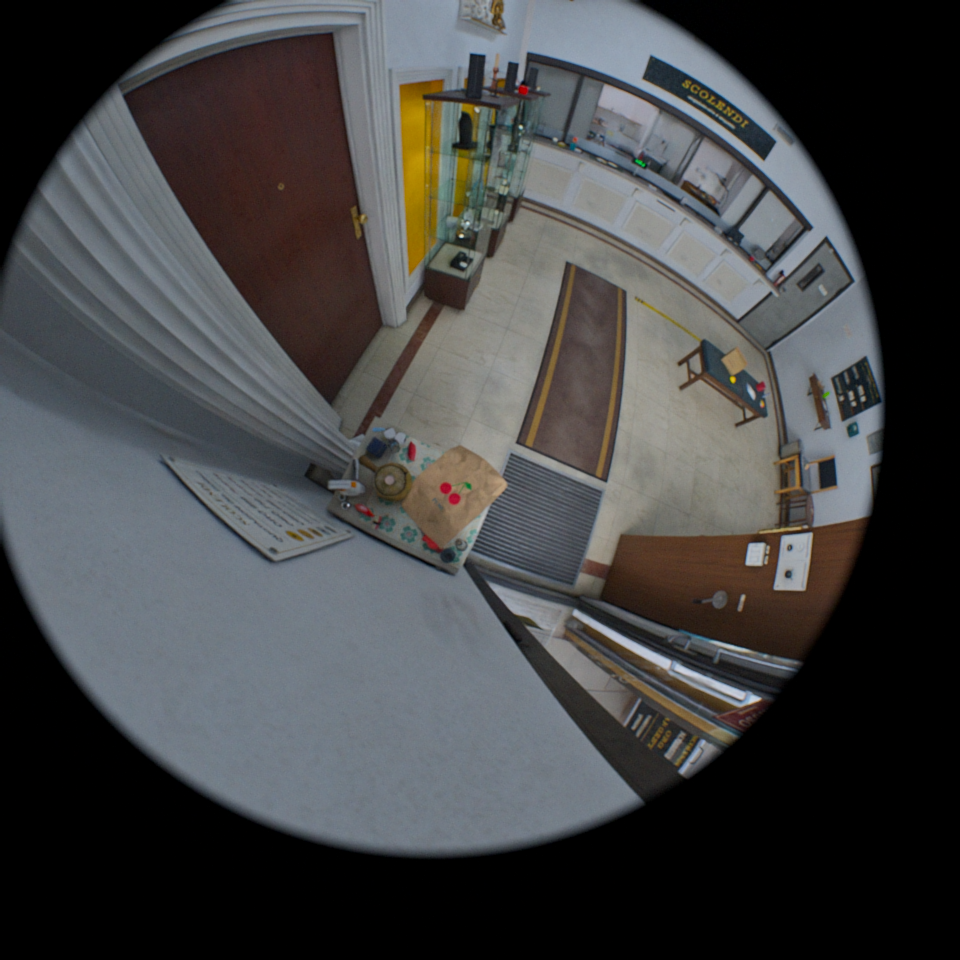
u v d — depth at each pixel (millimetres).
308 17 219
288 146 636
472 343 2167
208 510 363
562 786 65
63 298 135
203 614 151
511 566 1557
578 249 2761
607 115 2737
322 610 291
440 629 388
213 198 525
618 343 2235
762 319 2204
